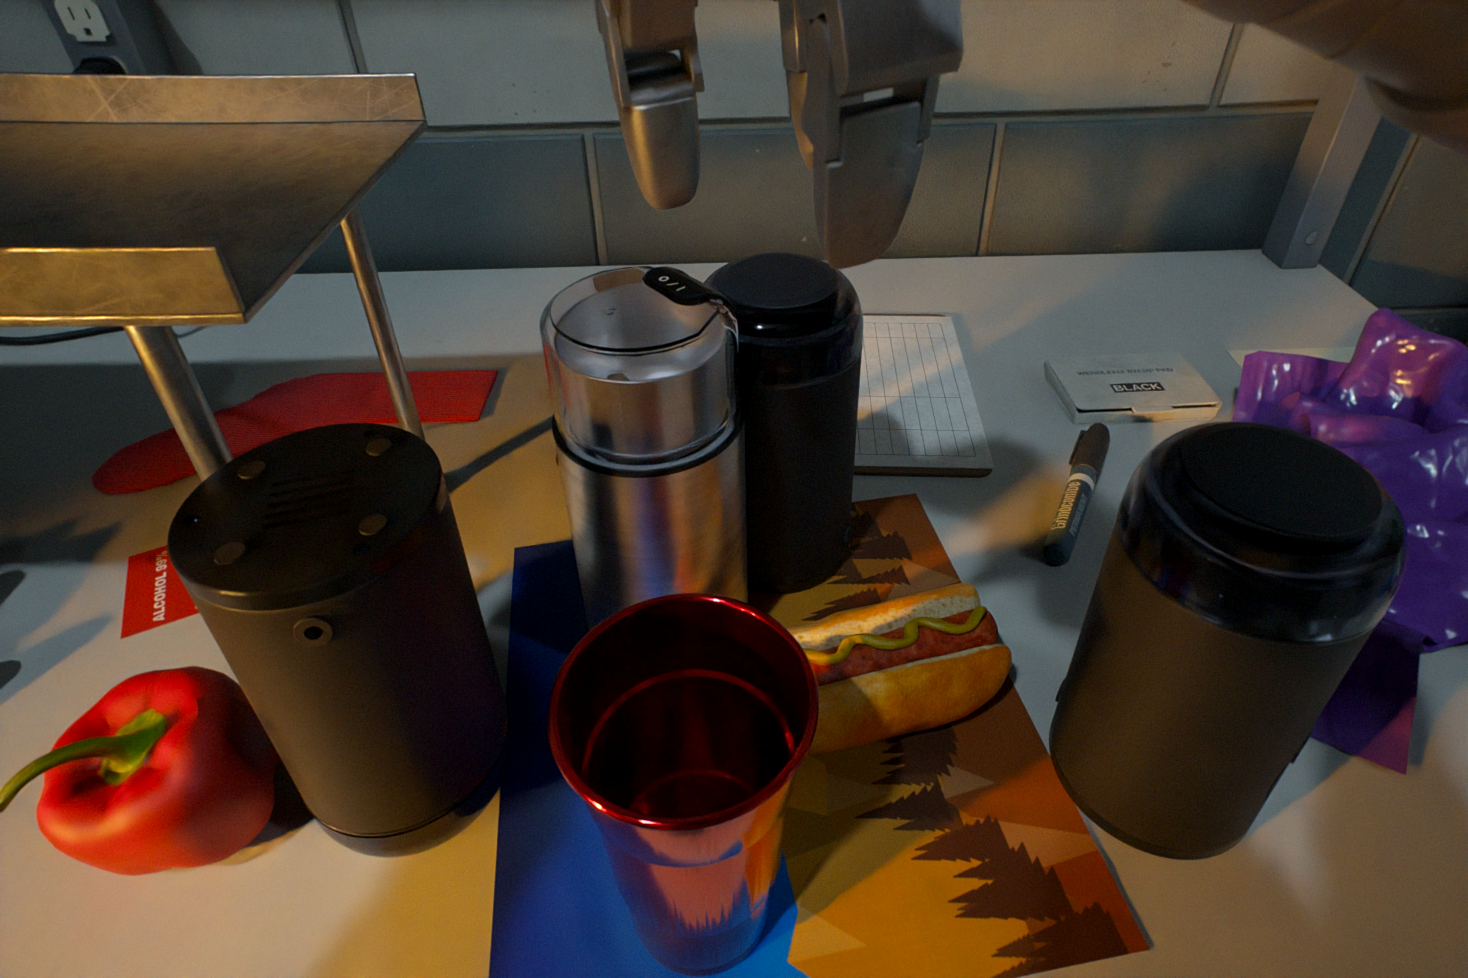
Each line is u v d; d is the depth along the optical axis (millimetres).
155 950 351
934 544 526
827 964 338
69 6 689
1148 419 621
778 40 750
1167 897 356
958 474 577
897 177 190
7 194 371
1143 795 352
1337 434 518
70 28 698
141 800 331
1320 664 292
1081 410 620
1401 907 353
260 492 305
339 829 349
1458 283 896
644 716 331
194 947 351
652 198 264
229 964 345
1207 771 330
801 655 288
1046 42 753
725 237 857
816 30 168
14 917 364
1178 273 814
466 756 352
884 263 845
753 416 426
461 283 832
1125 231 857
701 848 258
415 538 291
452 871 372
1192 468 304
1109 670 343
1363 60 110
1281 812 385
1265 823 381
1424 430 499
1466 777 398
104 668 466
